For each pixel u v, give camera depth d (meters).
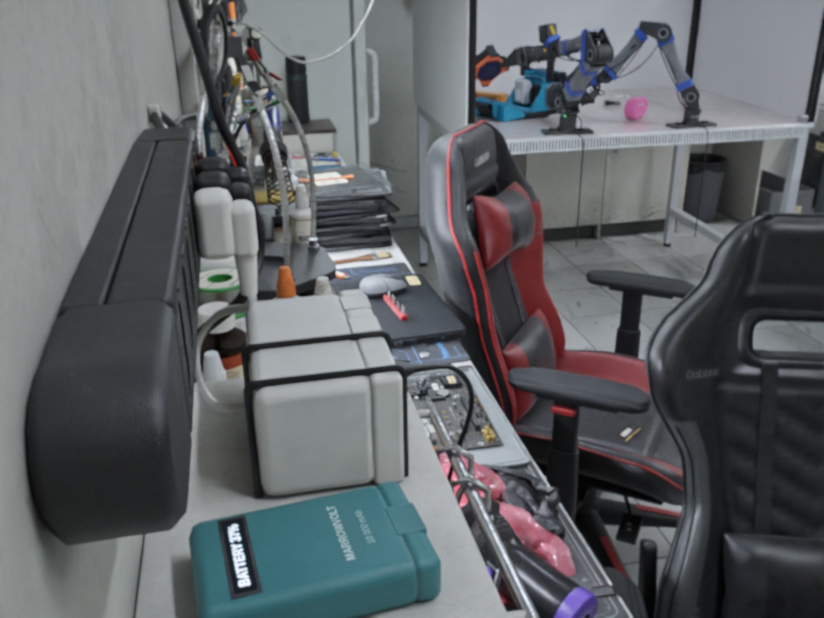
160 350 0.229
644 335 3.371
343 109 3.418
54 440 0.204
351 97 3.406
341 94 3.392
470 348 1.877
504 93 3.666
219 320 0.479
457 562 0.358
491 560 0.937
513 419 1.876
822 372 1.252
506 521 0.976
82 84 0.342
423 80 3.588
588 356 2.206
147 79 0.620
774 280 1.236
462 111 2.960
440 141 1.829
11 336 0.206
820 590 1.193
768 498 1.267
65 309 0.253
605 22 3.884
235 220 0.414
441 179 1.786
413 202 4.703
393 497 0.366
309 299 0.476
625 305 2.224
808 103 3.174
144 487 0.209
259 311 0.461
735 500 1.276
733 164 4.788
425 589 0.331
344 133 3.459
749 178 4.651
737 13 3.628
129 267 0.285
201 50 0.479
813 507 1.258
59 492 0.205
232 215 0.413
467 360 1.545
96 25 0.396
